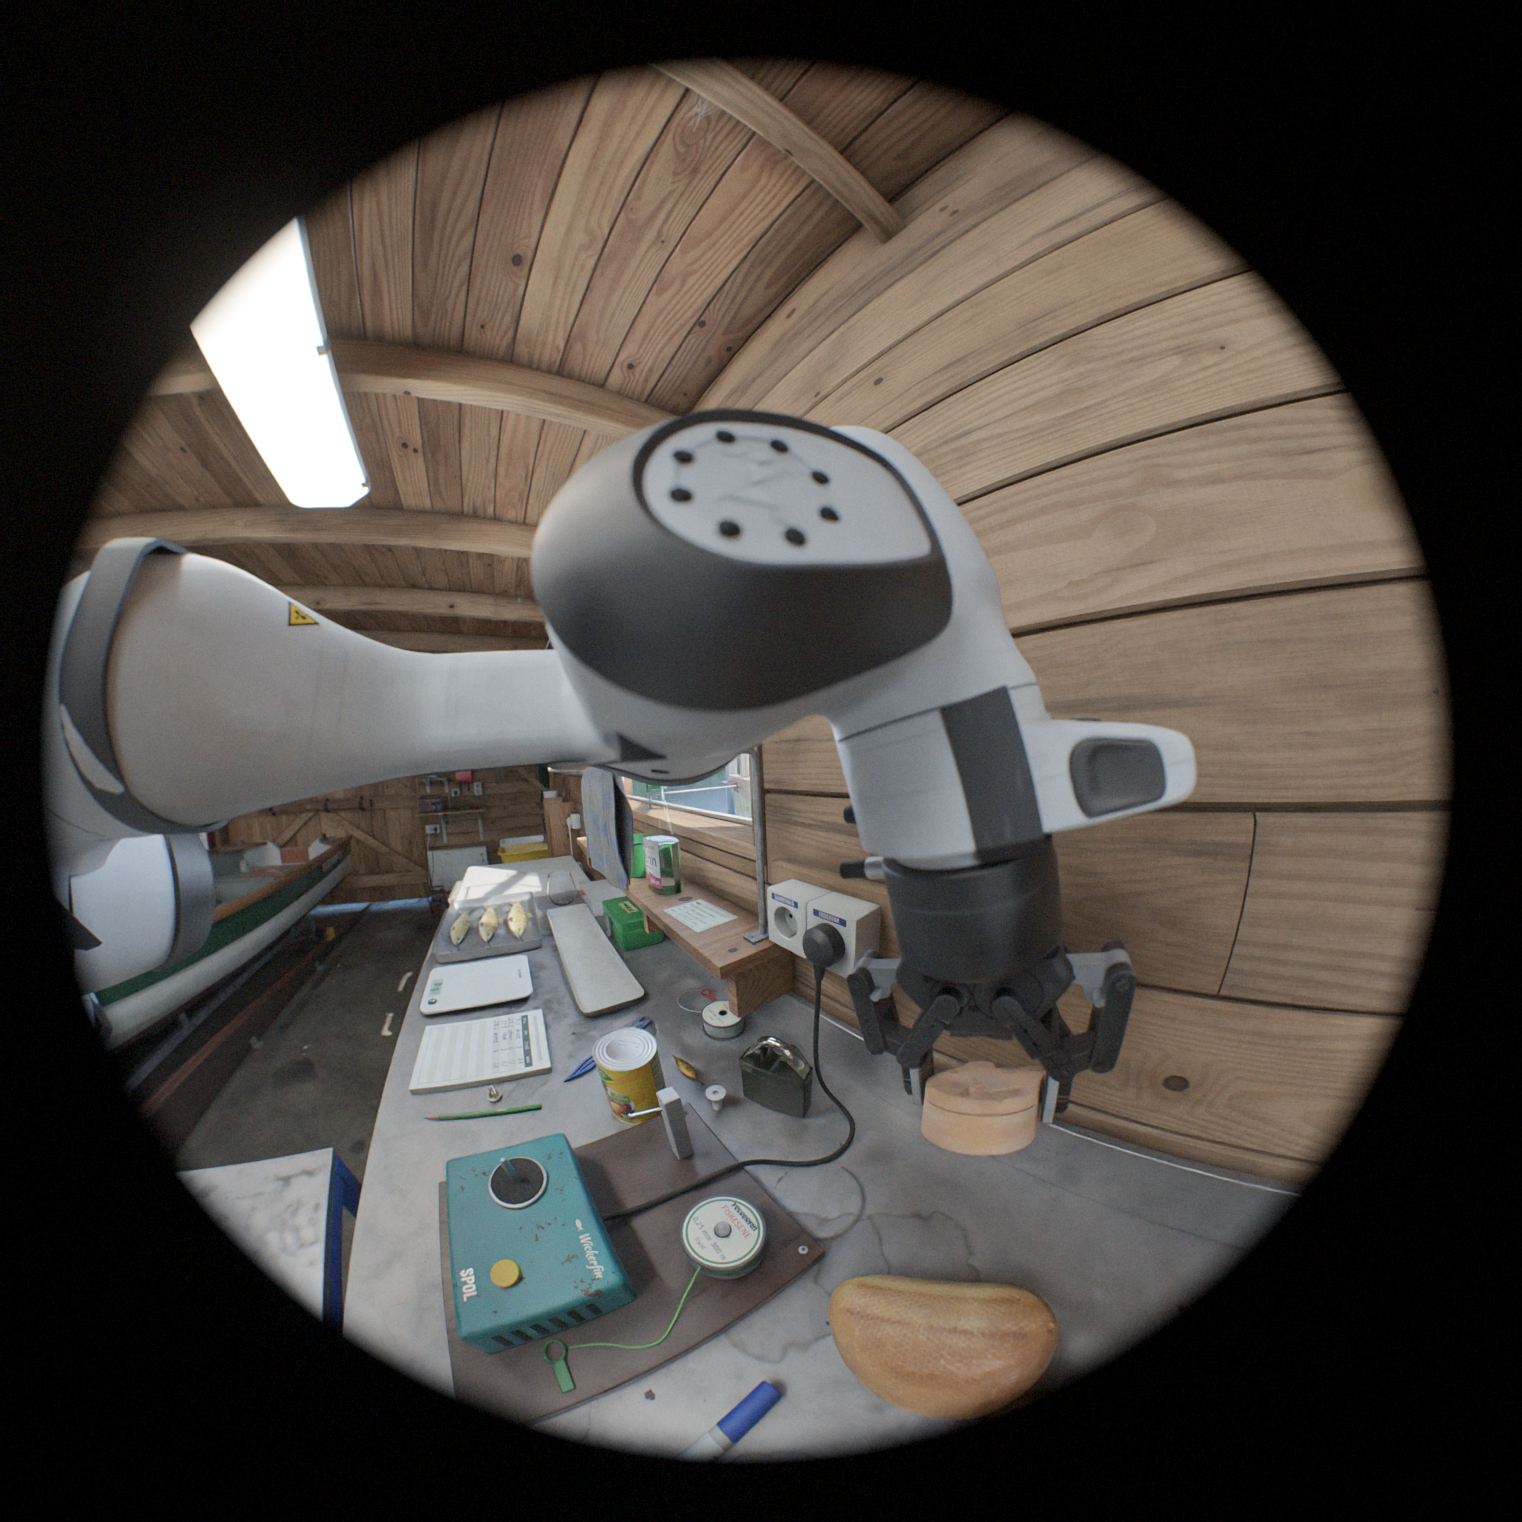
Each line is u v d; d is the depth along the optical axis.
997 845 0.090
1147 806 0.067
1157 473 0.113
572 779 1.881
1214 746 0.119
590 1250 0.104
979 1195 0.152
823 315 0.313
